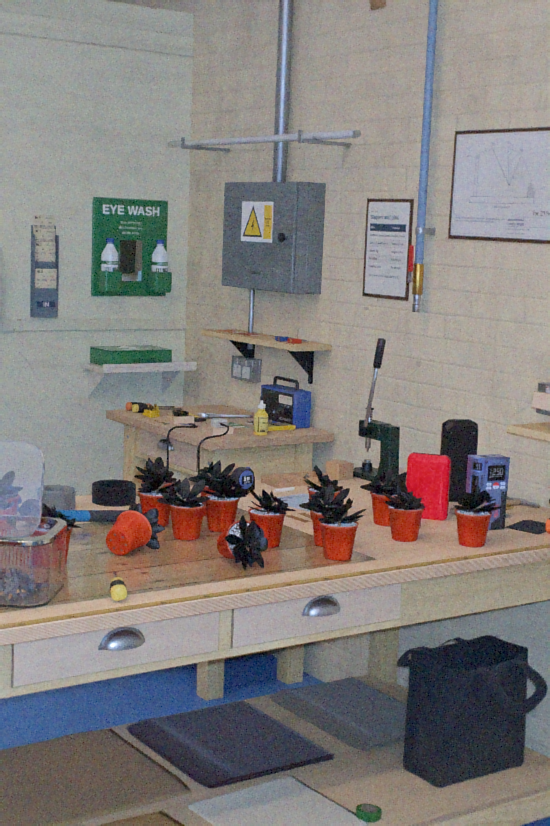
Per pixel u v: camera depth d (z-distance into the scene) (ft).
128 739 11.640
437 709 10.812
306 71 14.916
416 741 11.104
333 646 15.016
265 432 14.337
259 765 11.090
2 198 15.774
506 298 12.429
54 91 15.959
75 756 11.187
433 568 9.694
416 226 13.459
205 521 10.791
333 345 14.738
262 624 9.109
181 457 14.704
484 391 12.738
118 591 8.384
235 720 12.068
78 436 16.793
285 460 14.650
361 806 10.320
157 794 10.515
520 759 11.377
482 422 12.783
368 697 12.763
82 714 13.928
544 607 12.213
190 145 16.211
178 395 17.549
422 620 9.983
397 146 13.650
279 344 14.702
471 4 12.641
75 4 15.957
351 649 14.733
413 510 10.297
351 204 14.342
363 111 14.091
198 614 8.566
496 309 12.547
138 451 15.576
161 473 11.086
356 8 14.109
